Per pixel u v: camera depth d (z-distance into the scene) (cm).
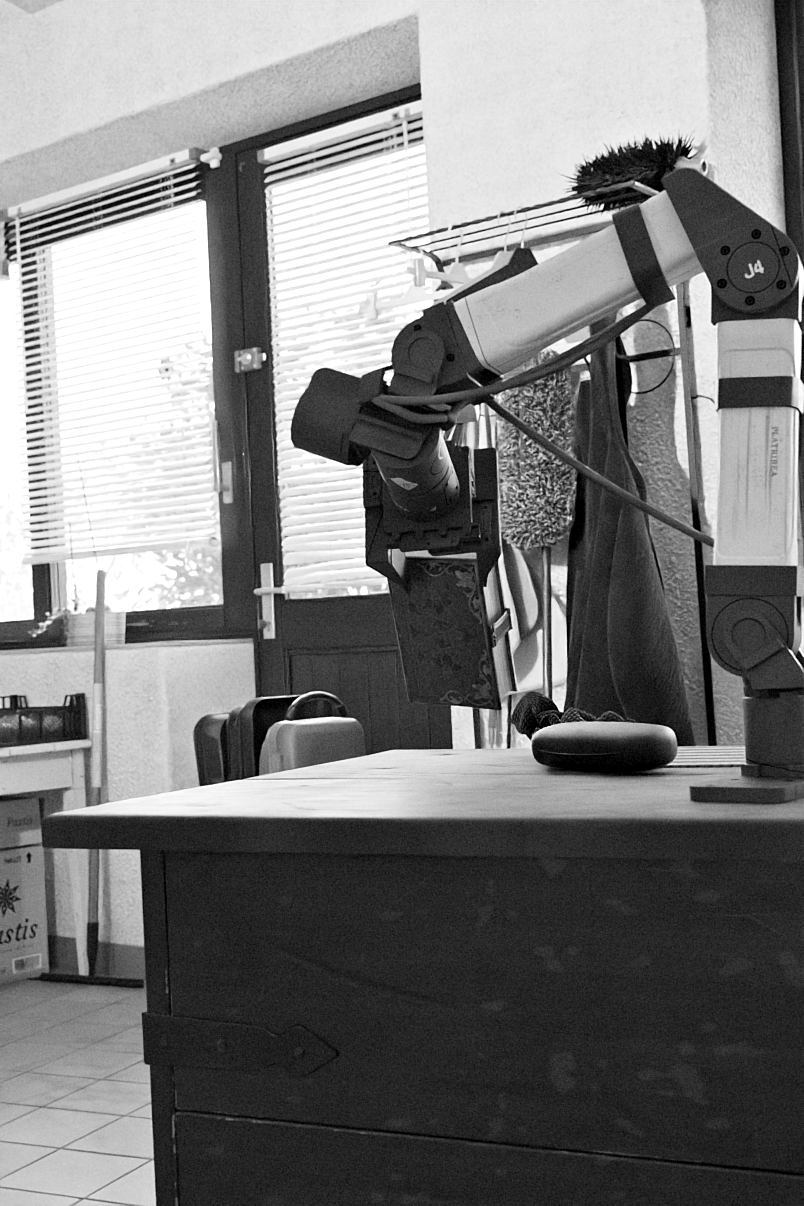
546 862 105.0
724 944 99.8
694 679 321.4
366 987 110.9
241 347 446.3
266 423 441.1
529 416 334.3
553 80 339.6
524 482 332.2
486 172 350.7
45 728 422.0
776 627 109.3
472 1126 107.5
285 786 133.0
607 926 103.2
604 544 304.9
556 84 339.1
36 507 504.3
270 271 440.2
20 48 448.5
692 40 319.2
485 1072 107.0
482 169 351.4
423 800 116.0
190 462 454.2
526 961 105.7
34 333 496.8
